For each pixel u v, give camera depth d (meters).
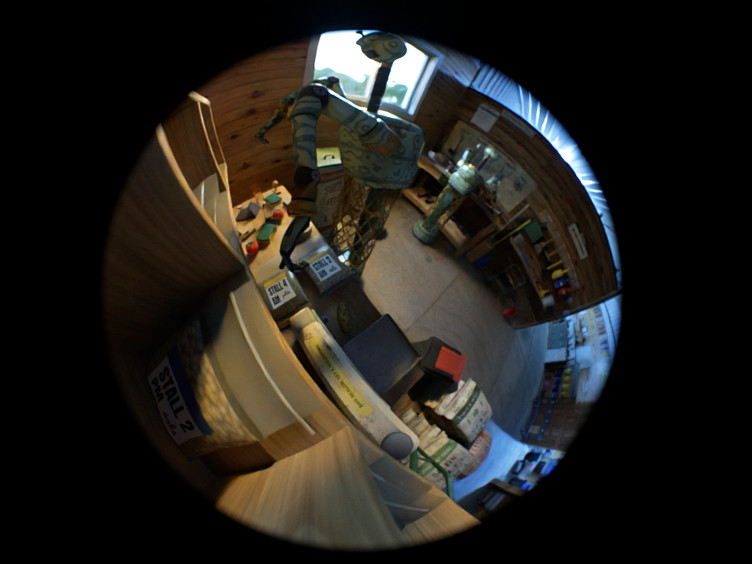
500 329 1.791
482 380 1.424
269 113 0.382
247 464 0.060
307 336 0.305
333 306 0.496
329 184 0.990
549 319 1.128
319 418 0.109
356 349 0.410
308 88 0.088
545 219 0.762
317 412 0.111
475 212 1.332
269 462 0.071
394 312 1.487
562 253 0.692
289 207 0.230
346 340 0.468
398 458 0.119
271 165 0.798
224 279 0.125
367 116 0.185
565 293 0.758
